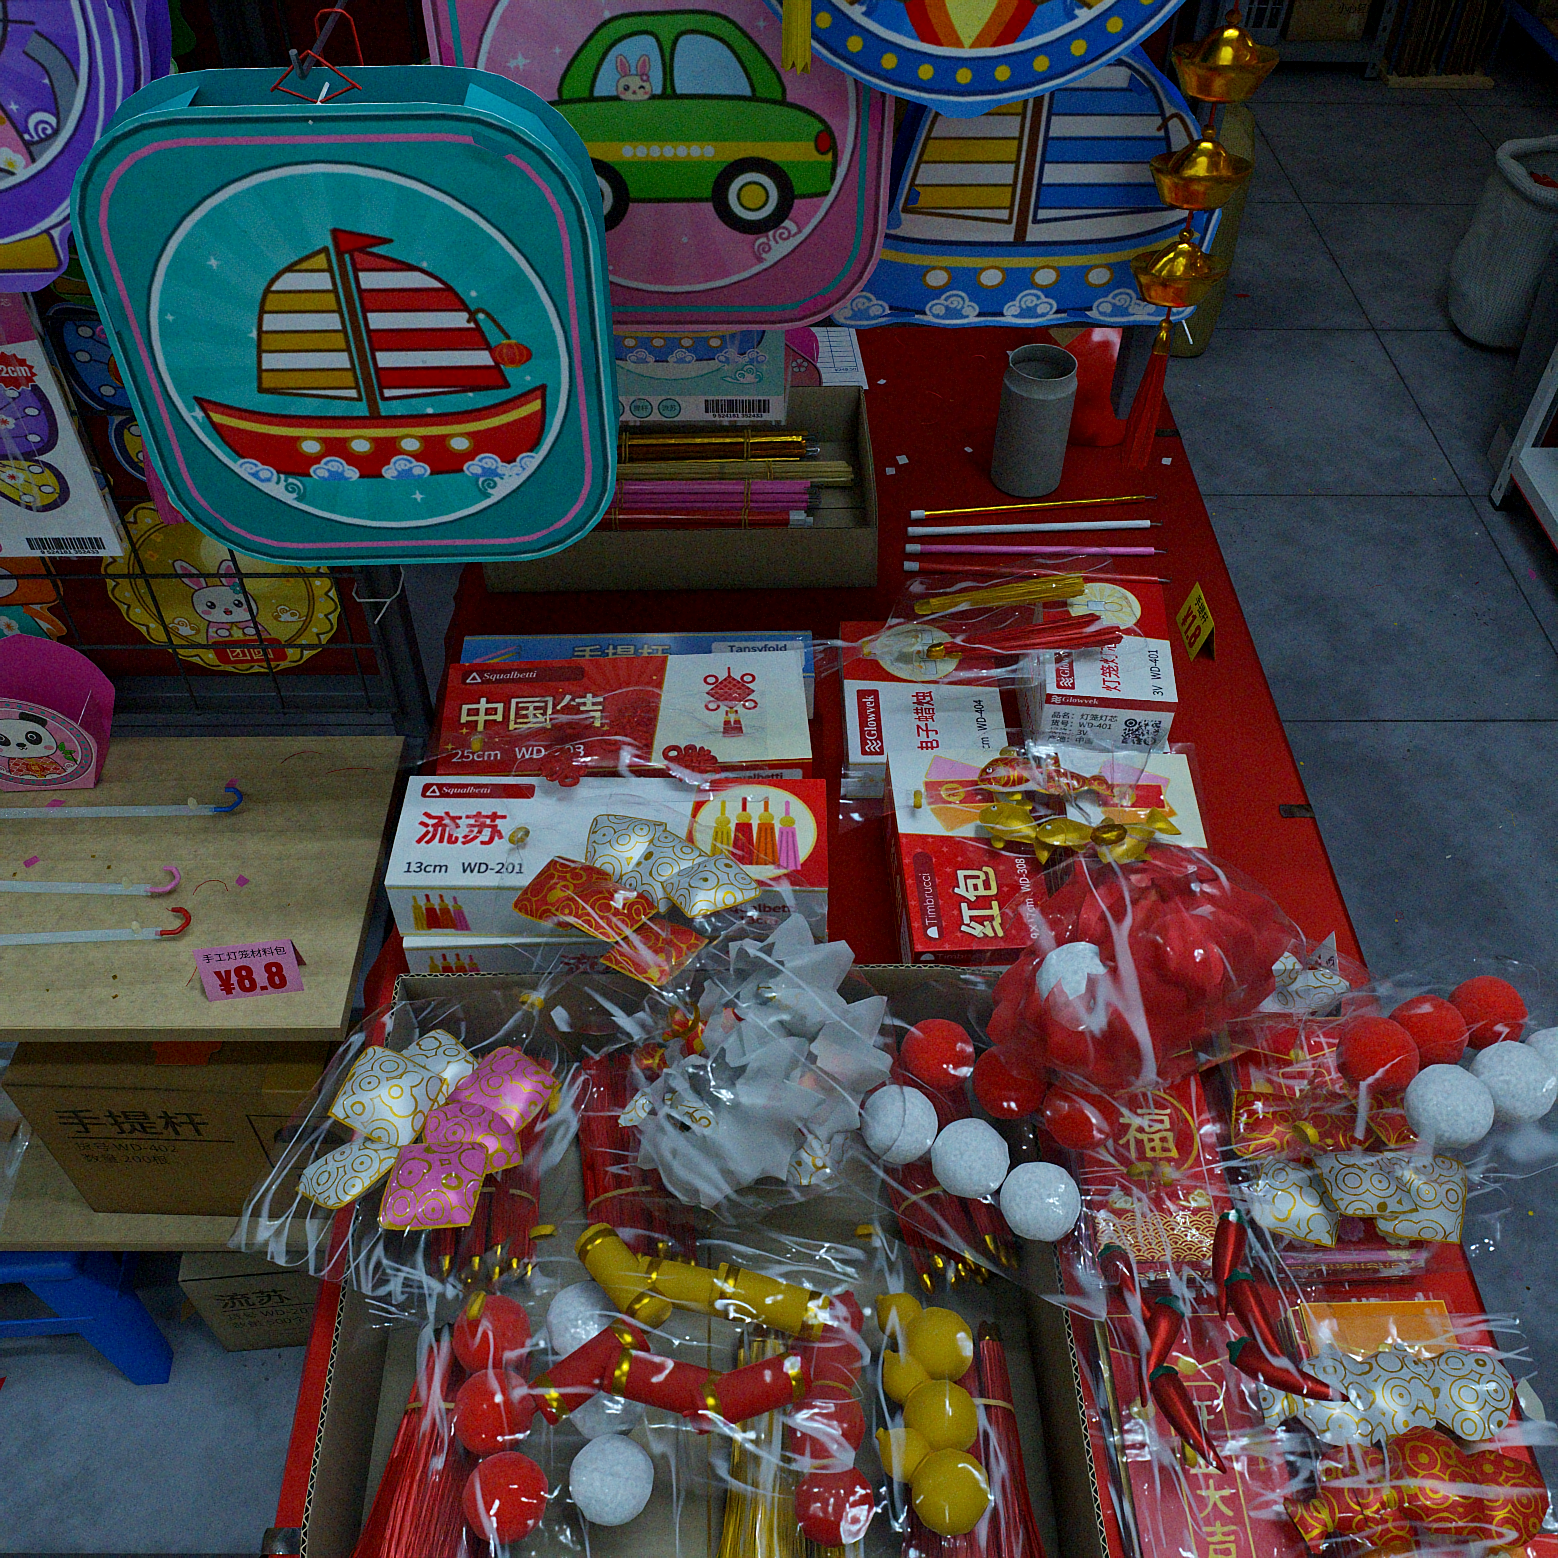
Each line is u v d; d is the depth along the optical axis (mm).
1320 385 2983
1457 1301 909
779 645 1248
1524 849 2133
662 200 806
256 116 662
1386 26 3989
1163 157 824
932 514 1447
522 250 716
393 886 980
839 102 768
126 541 1161
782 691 1137
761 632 1259
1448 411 2924
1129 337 1020
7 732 1157
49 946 1110
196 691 1257
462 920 1007
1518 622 2481
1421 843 2139
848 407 1505
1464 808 2187
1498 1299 1667
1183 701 1278
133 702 1260
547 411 784
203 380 761
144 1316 1570
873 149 787
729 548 1338
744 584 1370
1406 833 2152
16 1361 1602
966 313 919
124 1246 1392
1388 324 3154
